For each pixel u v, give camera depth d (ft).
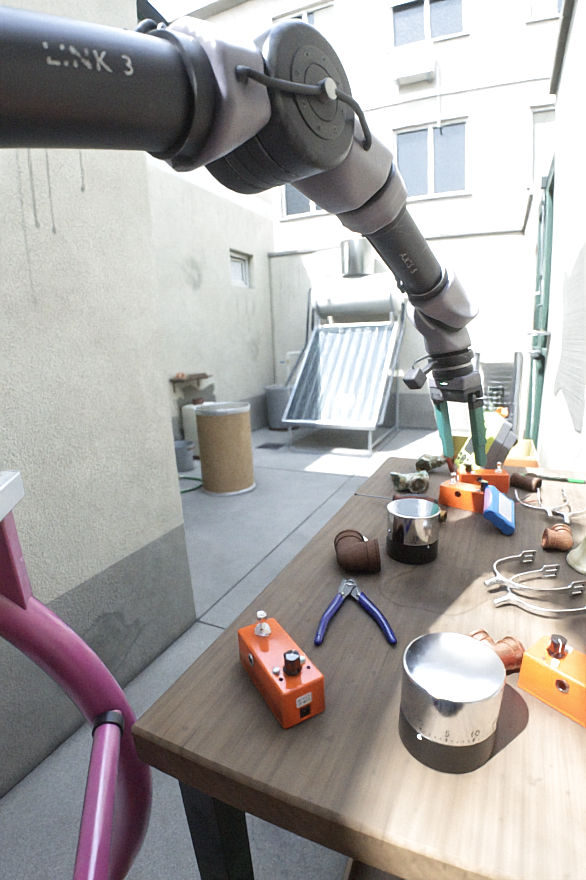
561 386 4.964
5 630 1.269
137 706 4.330
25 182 3.149
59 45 0.602
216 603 6.195
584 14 3.367
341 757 0.954
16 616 1.280
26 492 3.451
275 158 1.018
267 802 0.894
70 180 3.506
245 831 1.279
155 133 0.809
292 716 1.033
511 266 14.487
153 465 4.806
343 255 15.502
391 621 1.441
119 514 4.402
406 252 1.621
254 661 1.151
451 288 1.833
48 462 3.618
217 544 8.005
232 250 16.049
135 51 0.694
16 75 0.574
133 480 4.547
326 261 17.198
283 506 9.754
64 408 3.718
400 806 0.831
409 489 2.654
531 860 0.702
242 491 10.724
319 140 1.005
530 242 11.177
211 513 9.504
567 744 0.933
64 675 1.360
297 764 0.941
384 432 17.055
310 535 8.236
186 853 2.924
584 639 1.280
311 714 1.065
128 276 4.229
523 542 1.942
